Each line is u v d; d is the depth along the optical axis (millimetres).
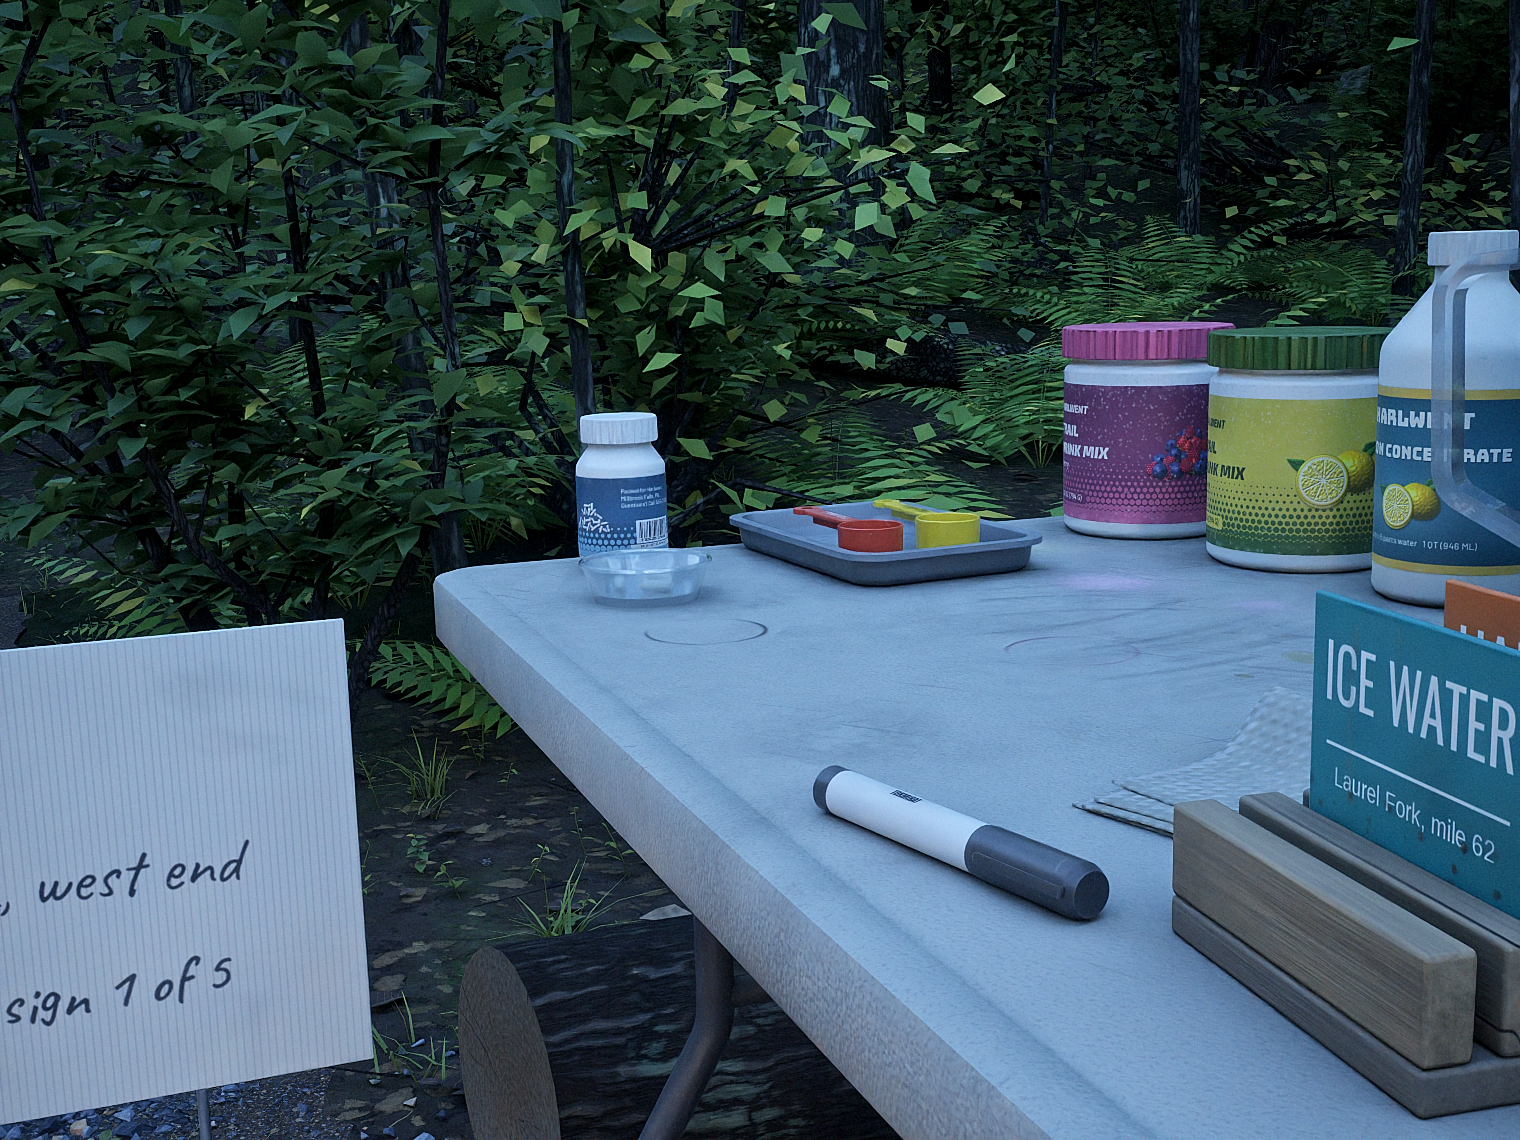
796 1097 1655
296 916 1119
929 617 959
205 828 1090
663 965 1675
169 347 2805
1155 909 525
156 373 2789
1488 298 926
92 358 2661
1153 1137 391
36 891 1060
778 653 881
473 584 1097
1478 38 12121
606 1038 1616
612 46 4291
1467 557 932
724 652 887
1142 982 473
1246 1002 459
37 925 1064
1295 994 442
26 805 1050
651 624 960
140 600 3969
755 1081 1642
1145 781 629
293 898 1117
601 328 4426
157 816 1079
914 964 489
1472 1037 393
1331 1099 405
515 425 5518
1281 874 444
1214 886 479
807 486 4470
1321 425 1037
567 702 806
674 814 651
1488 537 928
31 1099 1079
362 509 2794
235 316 2659
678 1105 1121
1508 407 916
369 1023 1148
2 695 1036
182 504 3446
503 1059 1713
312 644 1095
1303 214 11226
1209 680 802
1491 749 416
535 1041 1623
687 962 1681
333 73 2571
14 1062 1072
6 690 1036
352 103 2572
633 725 751
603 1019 1625
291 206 2749
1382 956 403
